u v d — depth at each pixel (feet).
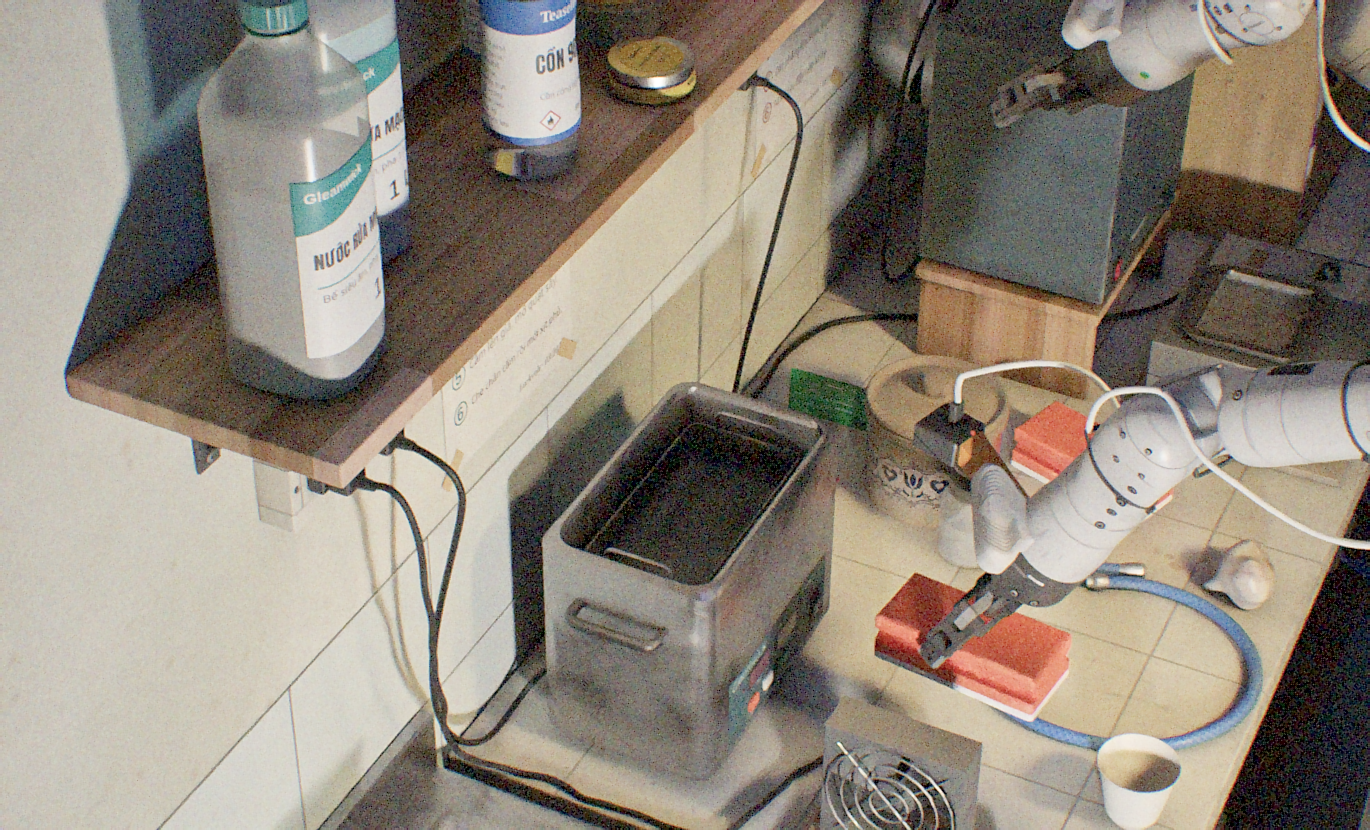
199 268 5.214
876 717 6.477
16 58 4.518
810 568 7.176
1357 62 6.217
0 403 4.747
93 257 4.894
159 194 5.043
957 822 6.421
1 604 4.922
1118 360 8.627
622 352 7.442
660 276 7.571
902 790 6.479
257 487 5.696
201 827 5.879
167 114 4.994
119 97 4.833
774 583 6.907
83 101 4.732
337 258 4.658
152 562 5.386
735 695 6.853
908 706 7.200
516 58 5.327
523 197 5.454
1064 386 8.434
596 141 5.655
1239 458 5.725
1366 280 8.495
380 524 6.318
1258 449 5.660
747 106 7.852
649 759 6.916
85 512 5.103
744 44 6.040
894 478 7.812
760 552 6.723
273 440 4.728
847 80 8.630
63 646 5.160
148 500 5.307
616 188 5.490
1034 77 6.776
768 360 8.650
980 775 6.972
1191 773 6.984
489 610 7.058
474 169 5.550
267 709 6.034
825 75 8.413
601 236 7.093
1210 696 7.242
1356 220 9.386
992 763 7.011
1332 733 10.902
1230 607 7.565
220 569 5.656
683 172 7.519
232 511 5.636
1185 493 8.021
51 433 4.923
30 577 4.988
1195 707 7.203
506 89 5.373
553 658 6.883
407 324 5.049
